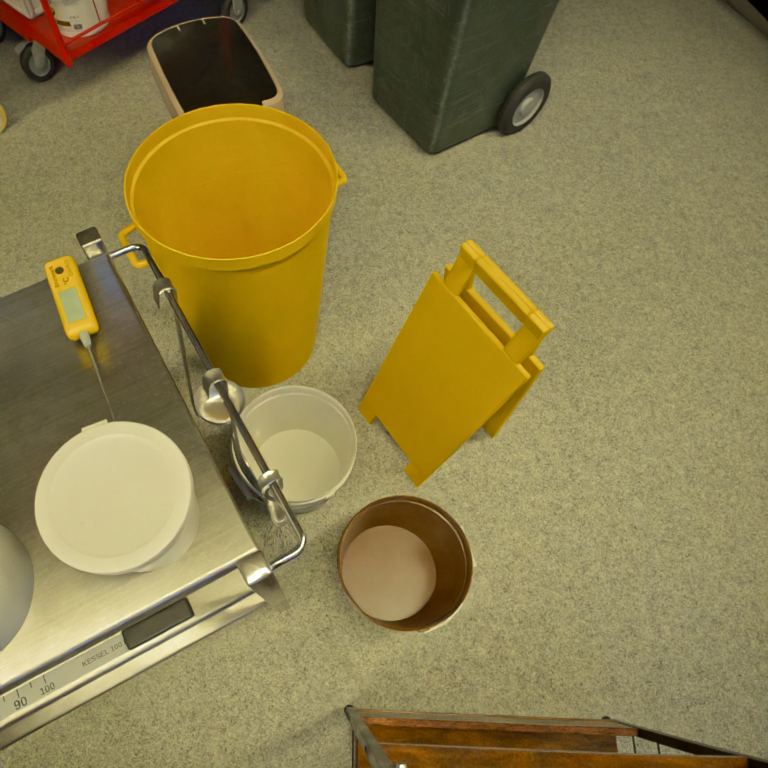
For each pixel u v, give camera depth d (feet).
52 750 3.588
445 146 5.515
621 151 5.637
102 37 5.345
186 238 4.053
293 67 6.160
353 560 4.045
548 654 3.794
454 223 5.266
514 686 3.719
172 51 3.777
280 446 4.389
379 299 4.930
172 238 3.888
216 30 3.852
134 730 3.633
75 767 3.550
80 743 3.604
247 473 2.927
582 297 4.932
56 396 1.885
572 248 5.147
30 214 5.351
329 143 5.688
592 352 4.713
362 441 4.411
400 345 3.637
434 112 5.081
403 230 5.234
